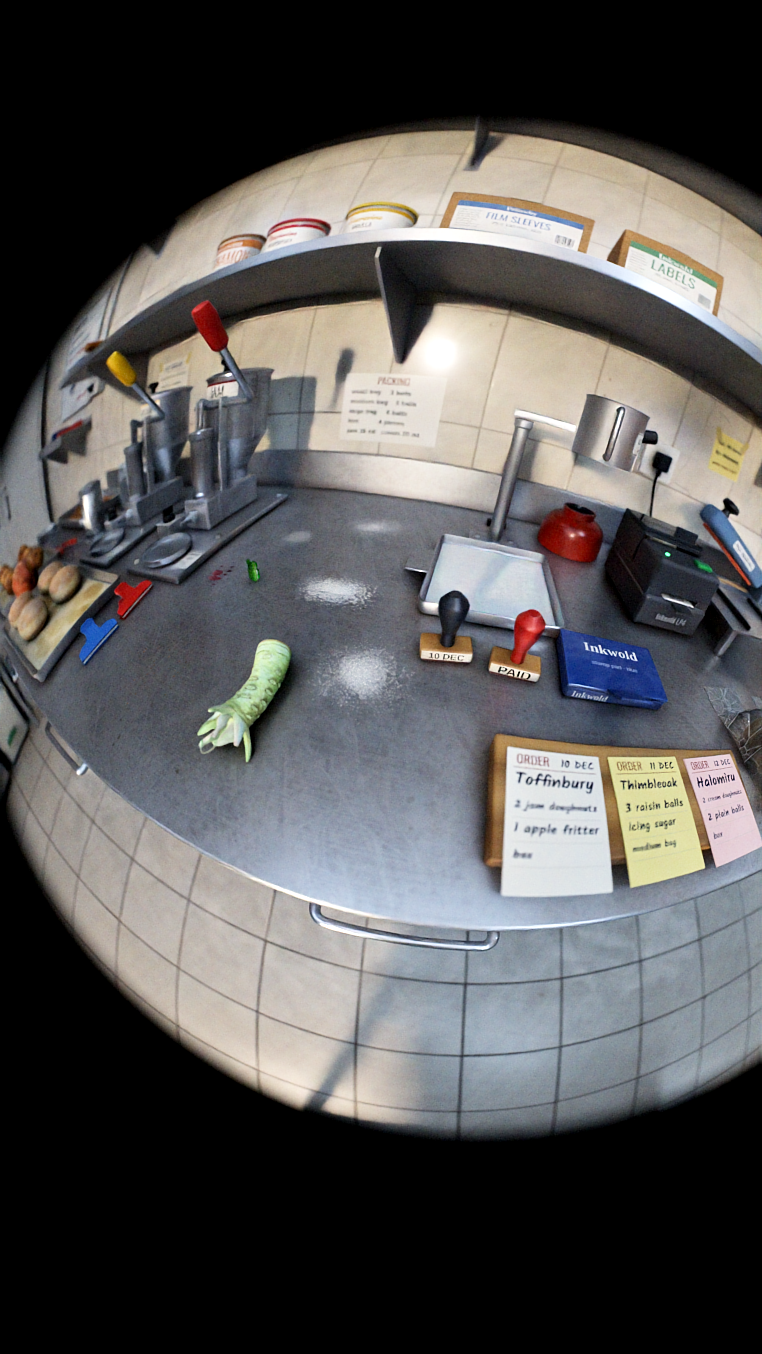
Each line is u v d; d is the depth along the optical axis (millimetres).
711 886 170
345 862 162
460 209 164
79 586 228
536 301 374
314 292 337
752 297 265
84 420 315
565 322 429
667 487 630
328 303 383
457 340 466
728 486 601
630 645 379
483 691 305
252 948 445
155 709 186
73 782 422
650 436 415
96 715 144
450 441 602
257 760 196
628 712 319
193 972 247
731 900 764
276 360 451
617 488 645
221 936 423
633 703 321
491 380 521
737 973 452
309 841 165
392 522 548
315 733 230
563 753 242
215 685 230
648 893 171
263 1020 235
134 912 271
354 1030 332
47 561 203
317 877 148
